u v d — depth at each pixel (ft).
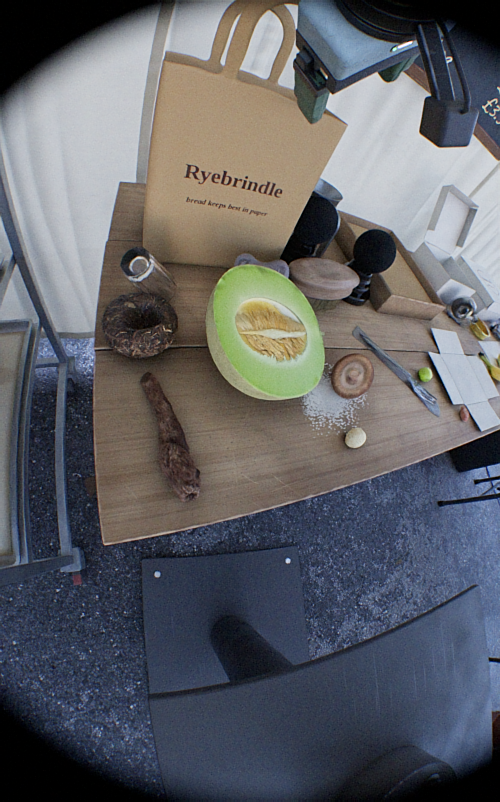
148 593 2.358
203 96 0.601
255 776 0.454
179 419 0.901
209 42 0.933
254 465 0.938
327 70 0.385
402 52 0.346
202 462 0.872
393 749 0.595
